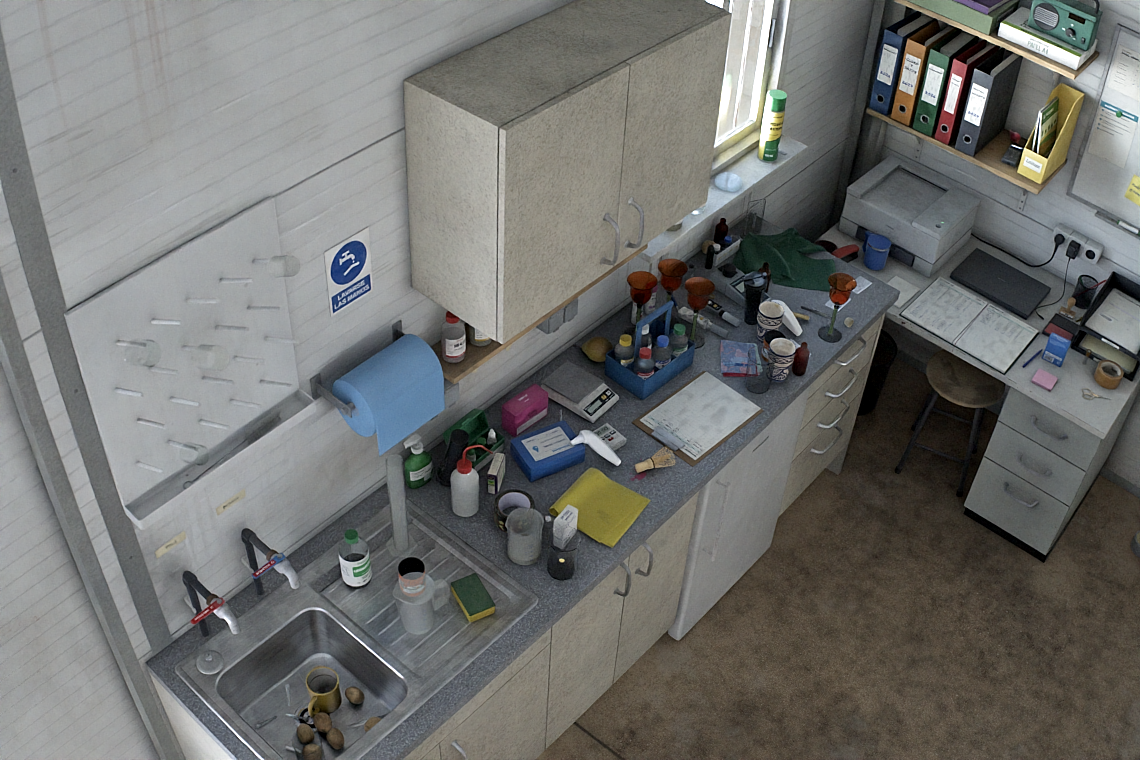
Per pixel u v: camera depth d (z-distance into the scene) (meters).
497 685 2.895
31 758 2.601
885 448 4.604
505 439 3.299
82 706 2.679
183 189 2.139
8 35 1.678
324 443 2.865
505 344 3.051
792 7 3.651
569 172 2.582
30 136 1.807
